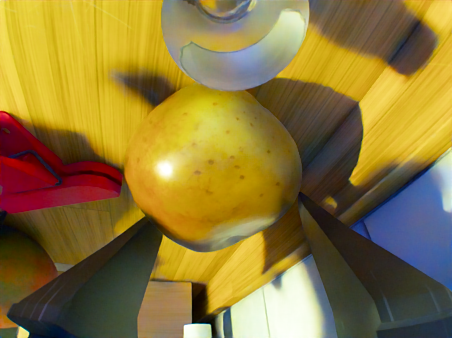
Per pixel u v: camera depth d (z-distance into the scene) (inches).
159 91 5.11
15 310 3.01
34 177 5.50
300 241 7.18
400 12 4.02
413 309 2.19
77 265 3.86
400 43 4.51
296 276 8.07
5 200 6.42
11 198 6.36
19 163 5.15
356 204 5.43
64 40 4.10
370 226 5.55
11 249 7.60
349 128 5.83
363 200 5.31
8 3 3.40
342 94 5.45
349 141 5.78
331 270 3.65
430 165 4.57
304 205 4.57
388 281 2.55
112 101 5.21
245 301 11.64
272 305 9.25
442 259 3.85
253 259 10.11
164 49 4.43
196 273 14.79
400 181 4.83
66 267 13.04
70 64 4.46
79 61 4.44
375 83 5.15
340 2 3.92
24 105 5.03
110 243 4.40
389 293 2.40
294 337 7.60
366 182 5.14
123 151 6.40
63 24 3.88
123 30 4.09
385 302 2.32
